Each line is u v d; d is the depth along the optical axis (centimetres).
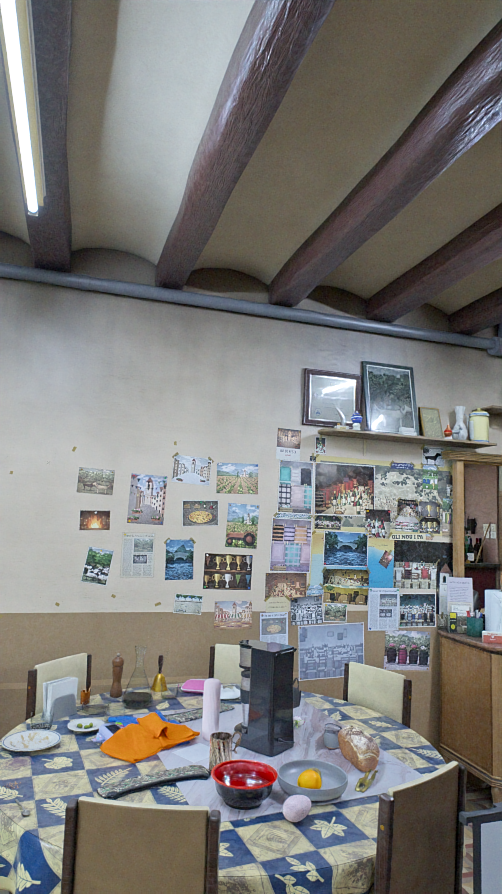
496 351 373.6
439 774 148.4
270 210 270.9
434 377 369.7
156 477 309.8
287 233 287.4
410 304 327.0
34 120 174.9
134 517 304.0
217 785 159.4
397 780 179.6
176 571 307.3
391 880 136.0
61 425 298.4
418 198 254.8
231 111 177.9
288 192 254.9
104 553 297.4
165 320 321.3
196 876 124.1
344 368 351.2
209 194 223.5
